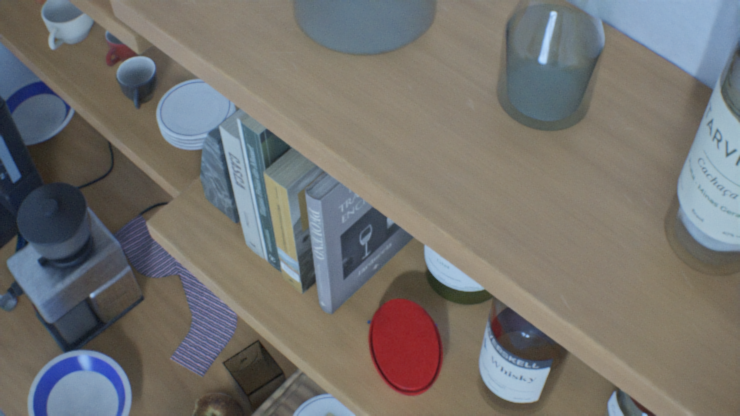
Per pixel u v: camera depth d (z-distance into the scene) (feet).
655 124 2.204
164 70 4.433
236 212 3.305
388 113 2.238
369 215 2.896
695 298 1.906
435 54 2.356
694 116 2.219
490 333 2.607
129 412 5.013
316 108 2.253
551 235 2.016
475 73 2.313
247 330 5.329
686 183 1.840
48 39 4.365
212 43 2.401
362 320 3.115
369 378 2.984
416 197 2.086
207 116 4.119
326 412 4.957
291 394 5.031
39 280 4.769
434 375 2.919
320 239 2.748
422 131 2.202
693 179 1.799
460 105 2.249
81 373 5.008
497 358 2.629
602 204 2.063
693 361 1.815
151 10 2.492
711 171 1.718
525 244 2.004
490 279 2.006
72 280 4.794
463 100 2.259
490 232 2.025
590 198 2.074
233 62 2.356
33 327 5.345
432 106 2.249
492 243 2.008
